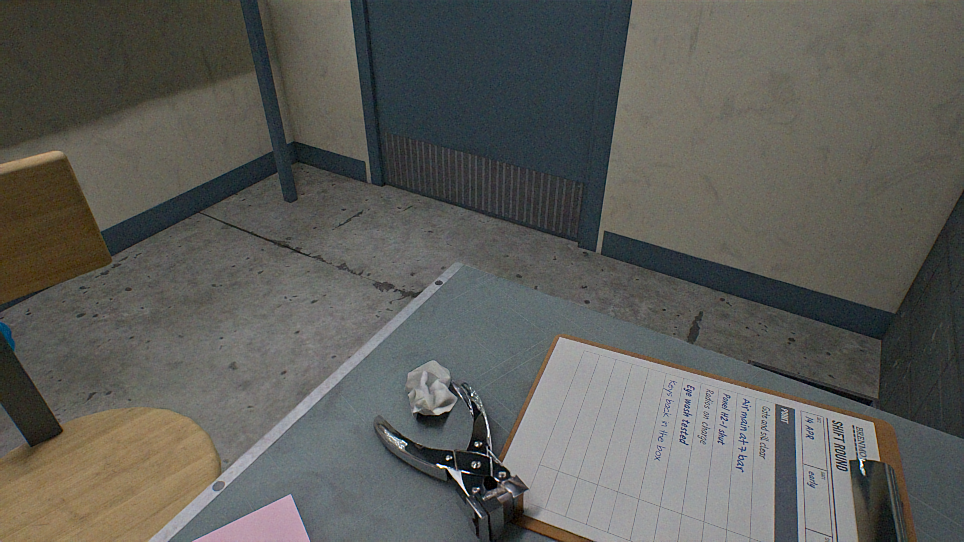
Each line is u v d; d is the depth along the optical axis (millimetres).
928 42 1335
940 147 1422
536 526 456
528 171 2082
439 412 539
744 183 1702
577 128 1901
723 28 1529
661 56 1642
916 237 1547
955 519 467
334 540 449
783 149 1602
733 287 1883
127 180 2029
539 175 2066
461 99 2075
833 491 481
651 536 448
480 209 2289
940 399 1118
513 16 1821
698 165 1744
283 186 2340
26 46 1666
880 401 1515
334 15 2156
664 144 1765
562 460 503
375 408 554
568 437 523
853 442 521
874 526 448
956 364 1100
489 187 2209
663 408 551
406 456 493
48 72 1731
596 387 571
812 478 491
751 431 530
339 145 2493
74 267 740
